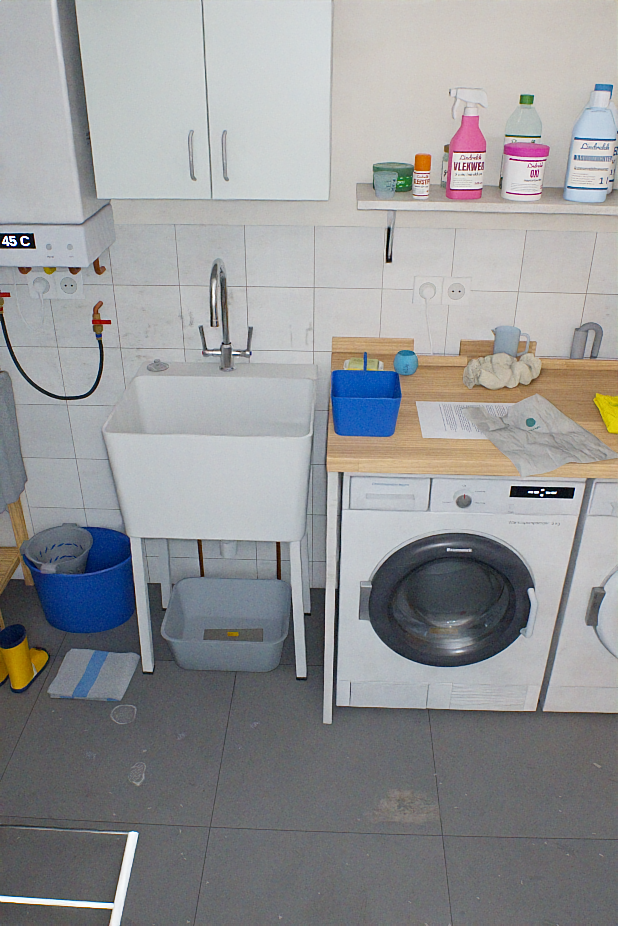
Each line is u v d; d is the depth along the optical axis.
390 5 1.910
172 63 1.755
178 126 1.824
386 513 1.967
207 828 1.980
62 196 1.905
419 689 2.268
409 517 1.970
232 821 1.999
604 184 1.907
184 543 2.762
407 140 2.069
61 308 2.341
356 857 1.912
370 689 2.275
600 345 2.332
